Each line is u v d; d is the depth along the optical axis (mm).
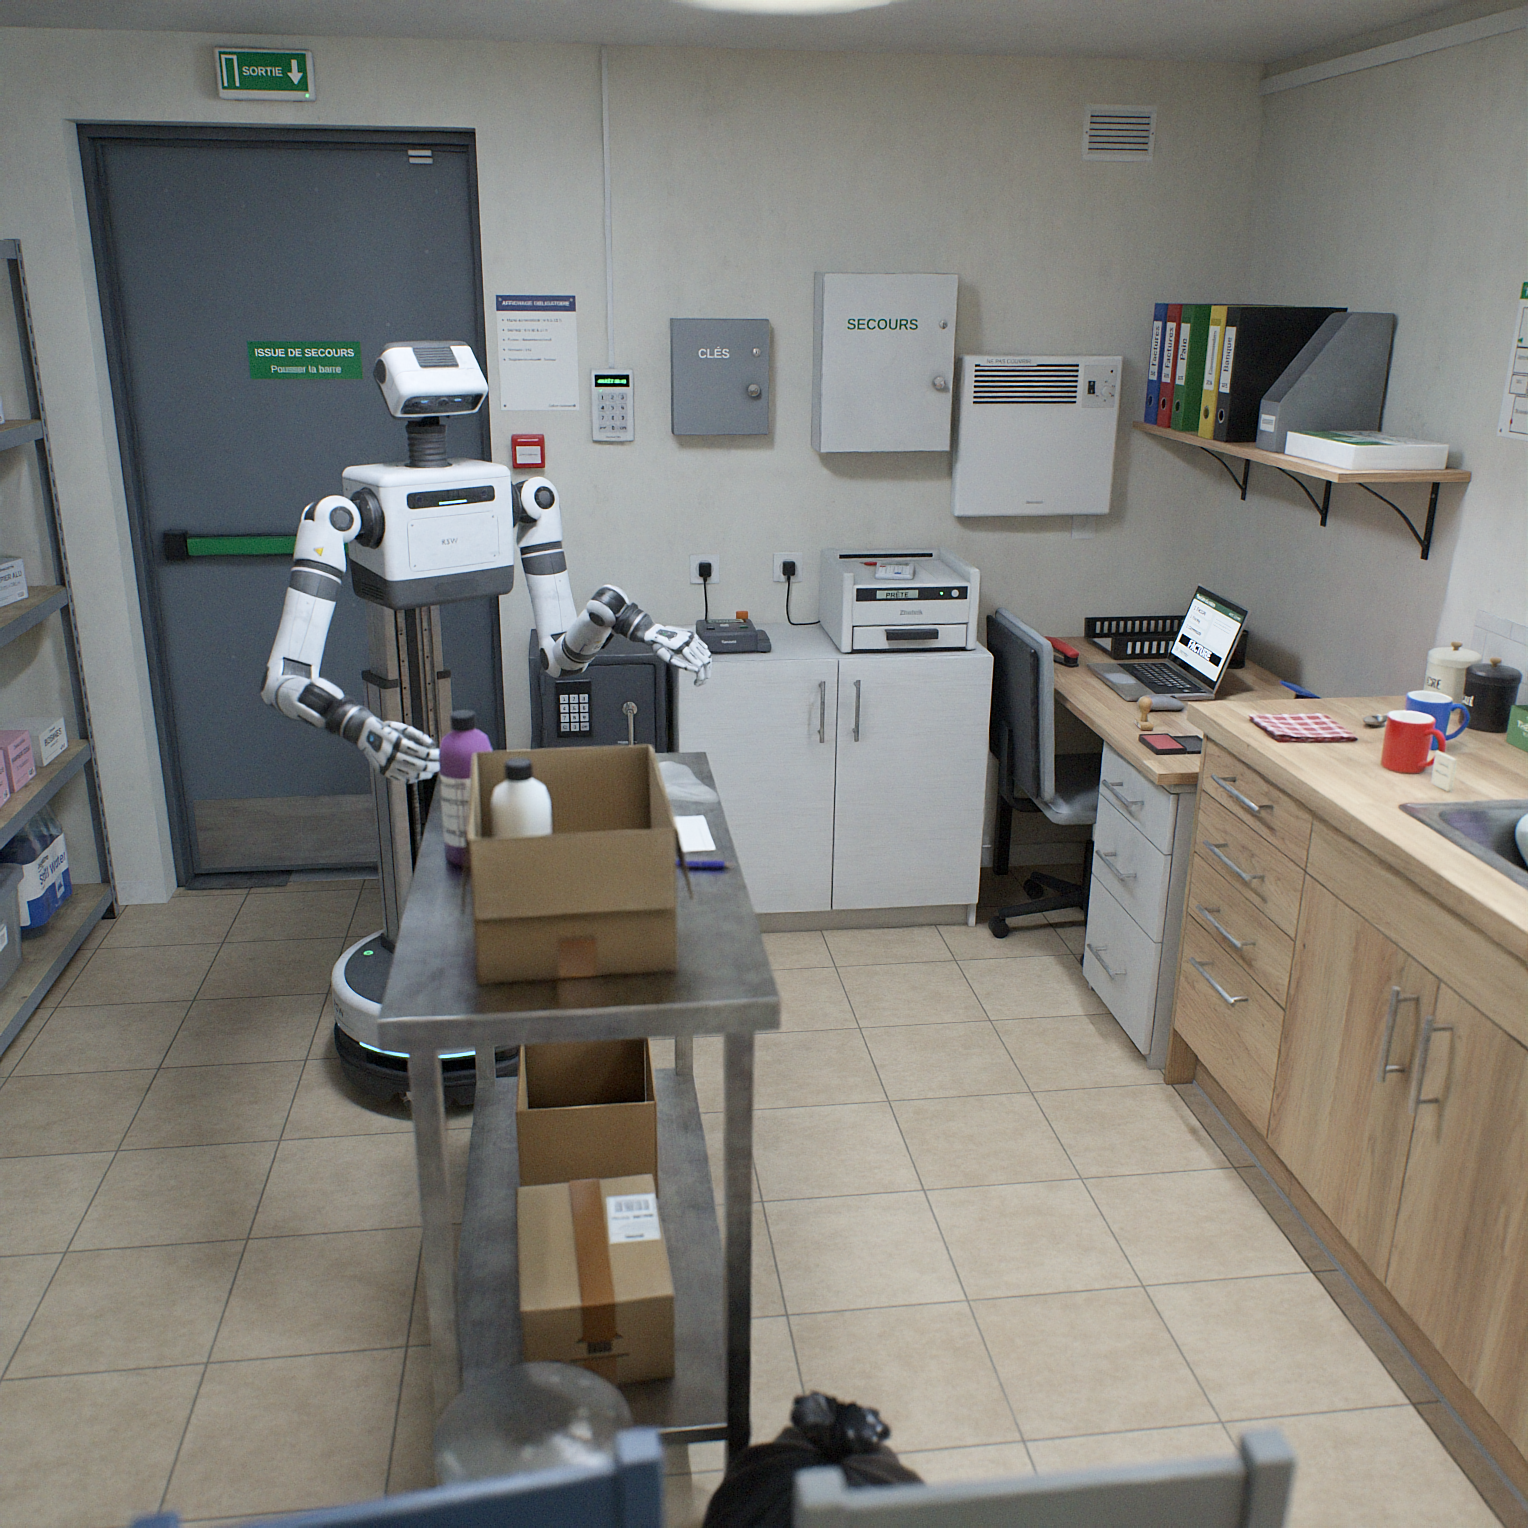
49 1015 3521
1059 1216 2798
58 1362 2401
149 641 4022
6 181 3516
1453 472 2996
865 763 3823
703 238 3766
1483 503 2972
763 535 4041
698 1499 2143
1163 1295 2582
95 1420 2280
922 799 3878
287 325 3869
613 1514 1141
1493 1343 2100
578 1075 2770
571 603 3020
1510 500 2886
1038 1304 2557
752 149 3712
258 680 4167
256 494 3999
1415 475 2988
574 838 1782
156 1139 3021
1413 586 3229
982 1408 2320
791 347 3885
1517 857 2413
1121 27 3289
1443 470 3012
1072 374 3920
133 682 3946
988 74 3727
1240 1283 2615
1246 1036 2853
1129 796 3332
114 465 3809
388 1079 3063
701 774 2610
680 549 4023
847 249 3822
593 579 4019
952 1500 1109
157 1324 2490
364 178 3777
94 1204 2809
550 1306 2033
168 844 4191
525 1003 1783
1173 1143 3038
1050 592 4205
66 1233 2723
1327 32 3331
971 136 3770
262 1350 2432
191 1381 2362
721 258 3788
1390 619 3324
